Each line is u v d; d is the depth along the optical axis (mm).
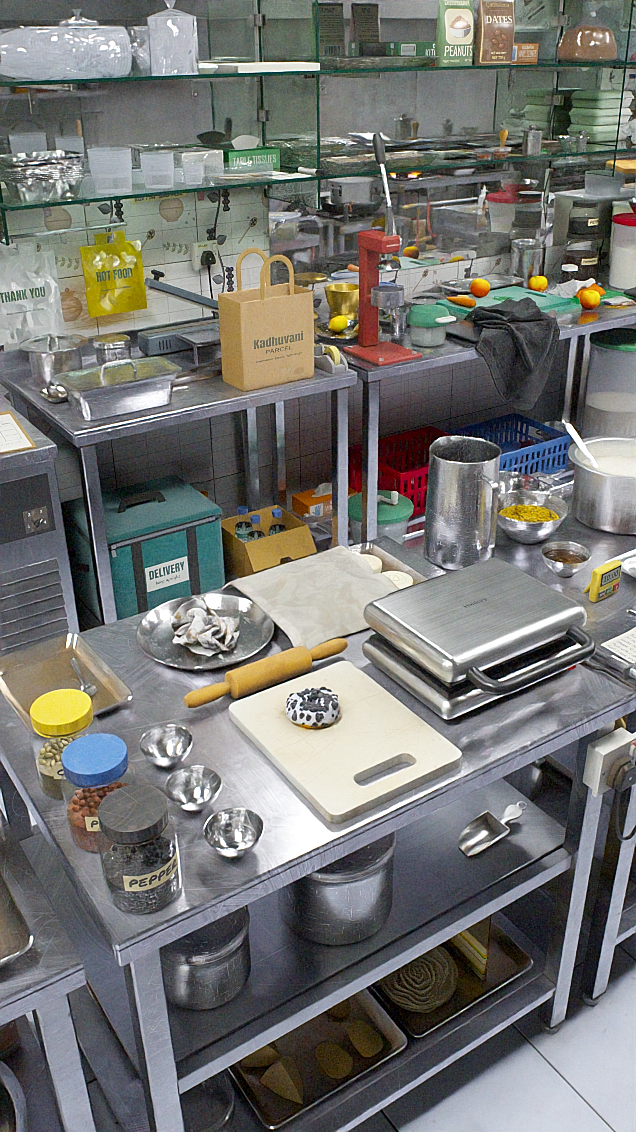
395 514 3461
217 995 1452
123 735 1487
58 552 2713
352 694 1543
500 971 1917
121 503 3046
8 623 2712
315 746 1431
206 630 1672
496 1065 1915
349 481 3965
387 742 1437
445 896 1653
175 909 1188
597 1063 1915
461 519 1976
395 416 4077
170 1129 1376
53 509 2653
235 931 1439
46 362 2881
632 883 2068
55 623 2792
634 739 1590
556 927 1837
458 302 3581
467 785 1409
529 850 1744
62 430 2656
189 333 3188
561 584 1978
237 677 1546
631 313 3605
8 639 2727
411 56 3160
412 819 1367
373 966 1531
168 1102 1349
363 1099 1690
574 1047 1947
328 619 1716
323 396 3832
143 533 2959
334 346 3002
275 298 2777
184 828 1310
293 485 3924
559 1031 1979
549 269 4232
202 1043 1414
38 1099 1485
